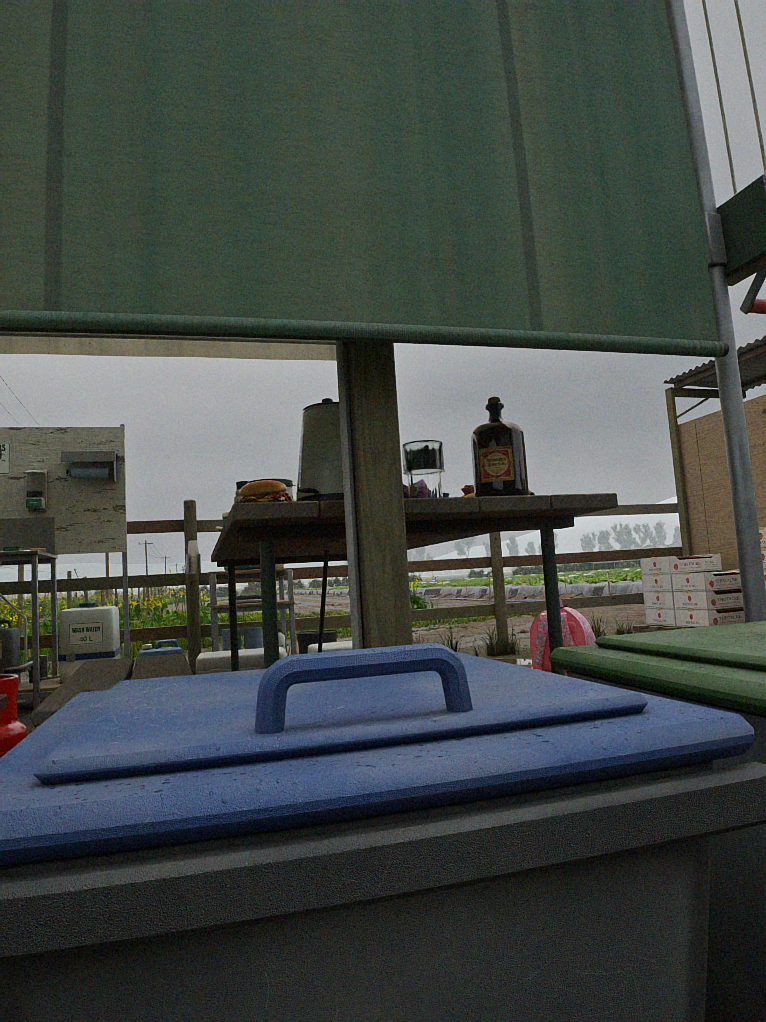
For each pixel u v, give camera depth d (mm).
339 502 1136
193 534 4564
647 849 302
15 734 2253
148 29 941
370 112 1018
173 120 933
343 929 278
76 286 872
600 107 1136
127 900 242
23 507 4155
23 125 877
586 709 342
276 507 1106
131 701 431
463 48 1080
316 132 988
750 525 1148
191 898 248
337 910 277
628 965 311
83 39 915
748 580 1144
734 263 1184
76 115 898
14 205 863
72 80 904
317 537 1254
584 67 1141
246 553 2116
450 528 1320
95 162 897
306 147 981
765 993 425
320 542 1789
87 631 3834
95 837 246
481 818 283
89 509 4257
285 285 947
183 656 1702
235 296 926
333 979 276
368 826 283
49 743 362
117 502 4306
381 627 1025
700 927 325
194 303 910
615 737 311
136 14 942
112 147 906
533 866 283
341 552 2428
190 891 248
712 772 319
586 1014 304
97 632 3847
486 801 297
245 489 1412
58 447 4251
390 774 281
